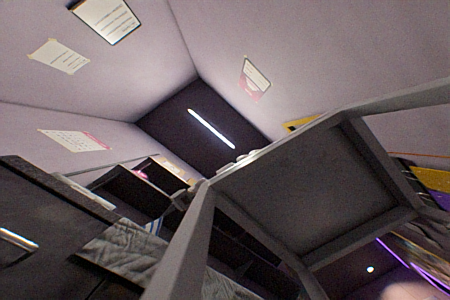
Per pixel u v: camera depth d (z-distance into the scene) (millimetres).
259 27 549
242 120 2116
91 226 332
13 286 204
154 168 1129
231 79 1196
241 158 811
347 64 433
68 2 635
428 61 309
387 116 483
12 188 290
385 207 313
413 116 424
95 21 746
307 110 788
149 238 393
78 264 267
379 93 438
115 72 1097
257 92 1047
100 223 350
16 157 335
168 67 1403
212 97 2012
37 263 235
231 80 1214
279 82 754
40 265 236
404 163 607
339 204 301
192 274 90
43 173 347
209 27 787
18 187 298
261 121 1613
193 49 1237
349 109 214
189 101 1999
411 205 285
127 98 1451
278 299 1079
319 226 309
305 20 414
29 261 231
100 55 919
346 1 321
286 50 550
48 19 645
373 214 314
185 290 79
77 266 264
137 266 319
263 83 879
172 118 2030
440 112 370
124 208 806
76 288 242
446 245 959
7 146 651
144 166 1088
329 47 429
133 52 1038
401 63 343
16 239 221
